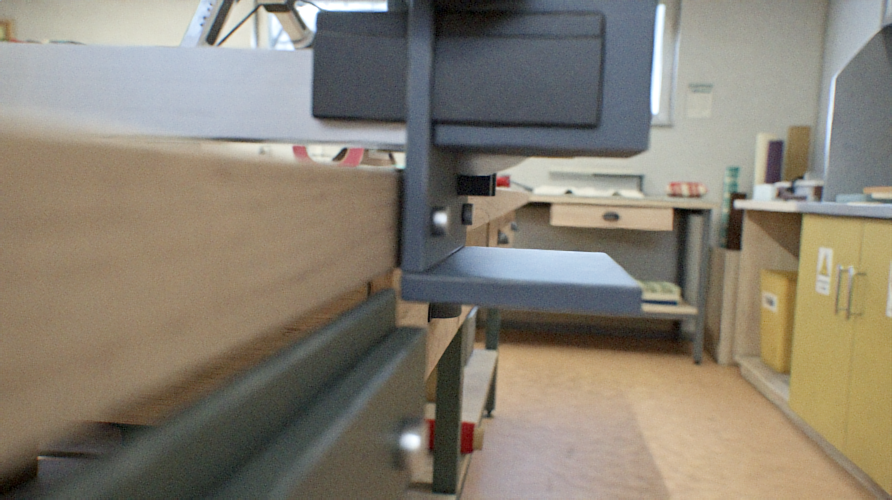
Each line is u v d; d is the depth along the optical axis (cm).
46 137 9.0
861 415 232.2
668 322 475.8
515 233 483.7
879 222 226.5
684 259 464.7
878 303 224.4
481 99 30.1
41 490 9.0
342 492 16.5
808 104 455.4
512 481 231.3
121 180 10.6
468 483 228.3
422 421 23.4
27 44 33.3
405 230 30.3
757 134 460.3
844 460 257.6
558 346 439.6
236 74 32.2
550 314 484.9
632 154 31.6
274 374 15.3
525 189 480.7
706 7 458.4
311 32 155.2
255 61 32.0
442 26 30.2
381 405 20.2
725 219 444.4
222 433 12.8
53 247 9.2
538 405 315.3
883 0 371.6
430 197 31.1
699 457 260.3
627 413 309.3
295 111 32.0
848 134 287.9
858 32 403.3
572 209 406.1
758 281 383.3
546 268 34.9
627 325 479.2
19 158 8.6
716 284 425.1
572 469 243.6
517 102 29.9
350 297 55.6
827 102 441.4
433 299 30.3
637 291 29.3
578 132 30.1
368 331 23.5
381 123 31.5
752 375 369.2
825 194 290.6
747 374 377.9
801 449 273.9
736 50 458.1
